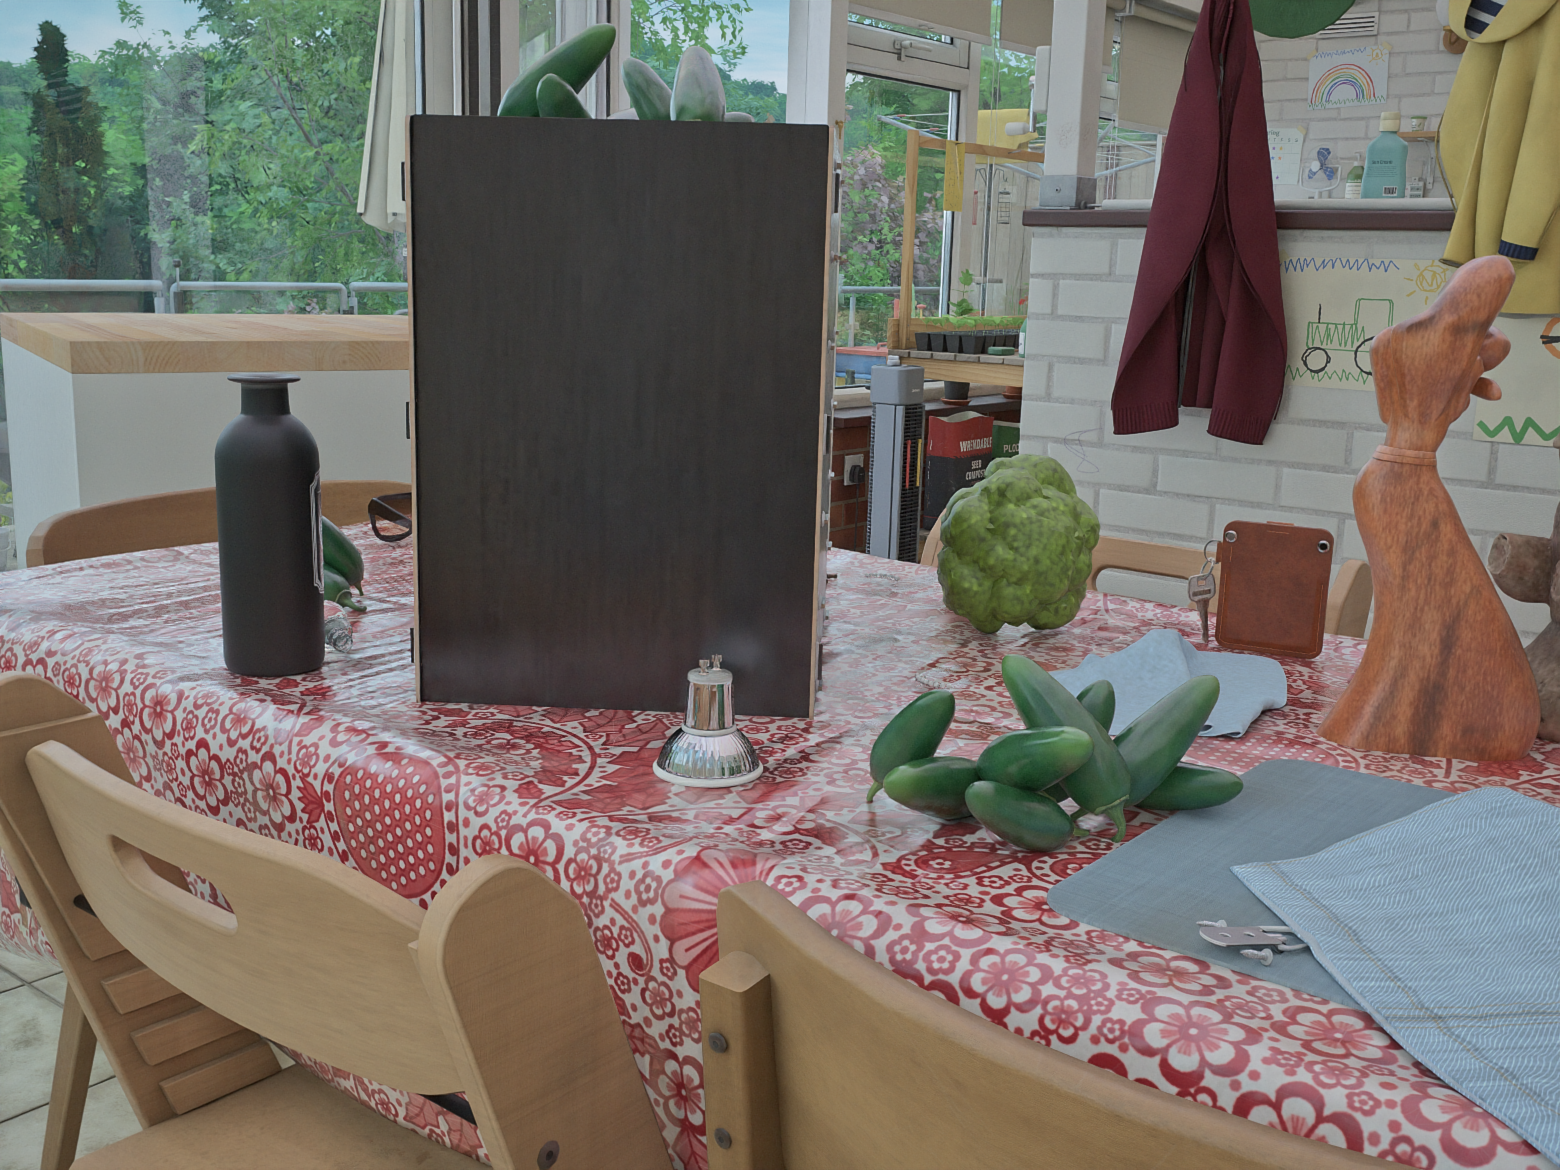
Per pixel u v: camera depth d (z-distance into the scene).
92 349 1.822
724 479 0.996
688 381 0.985
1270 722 1.046
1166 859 0.792
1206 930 0.685
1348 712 1.004
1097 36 2.805
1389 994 0.642
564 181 0.964
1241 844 0.815
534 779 0.879
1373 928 0.707
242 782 0.988
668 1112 0.787
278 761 0.959
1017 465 1.266
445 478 1.006
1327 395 2.575
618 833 0.803
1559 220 2.249
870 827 0.830
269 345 1.926
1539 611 2.416
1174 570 1.548
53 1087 1.623
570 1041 0.702
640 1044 0.790
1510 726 0.972
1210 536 2.741
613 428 0.994
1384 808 0.877
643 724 1.001
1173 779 0.855
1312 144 5.996
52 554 1.463
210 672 1.088
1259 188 2.507
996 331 4.746
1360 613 1.419
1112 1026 0.622
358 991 0.720
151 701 1.055
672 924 0.757
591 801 0.856
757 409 0.986
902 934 0.690
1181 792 0.852
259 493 1.055
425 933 0.639
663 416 0.990
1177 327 2.649
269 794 0.971
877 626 1.290
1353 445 2.560
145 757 1.072
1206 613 1.258
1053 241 2.849
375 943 0.697
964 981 0.662
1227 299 2.571
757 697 1.025
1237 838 0.824
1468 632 0.966
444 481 1.007
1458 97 2.317
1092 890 0.749
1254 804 0.877
